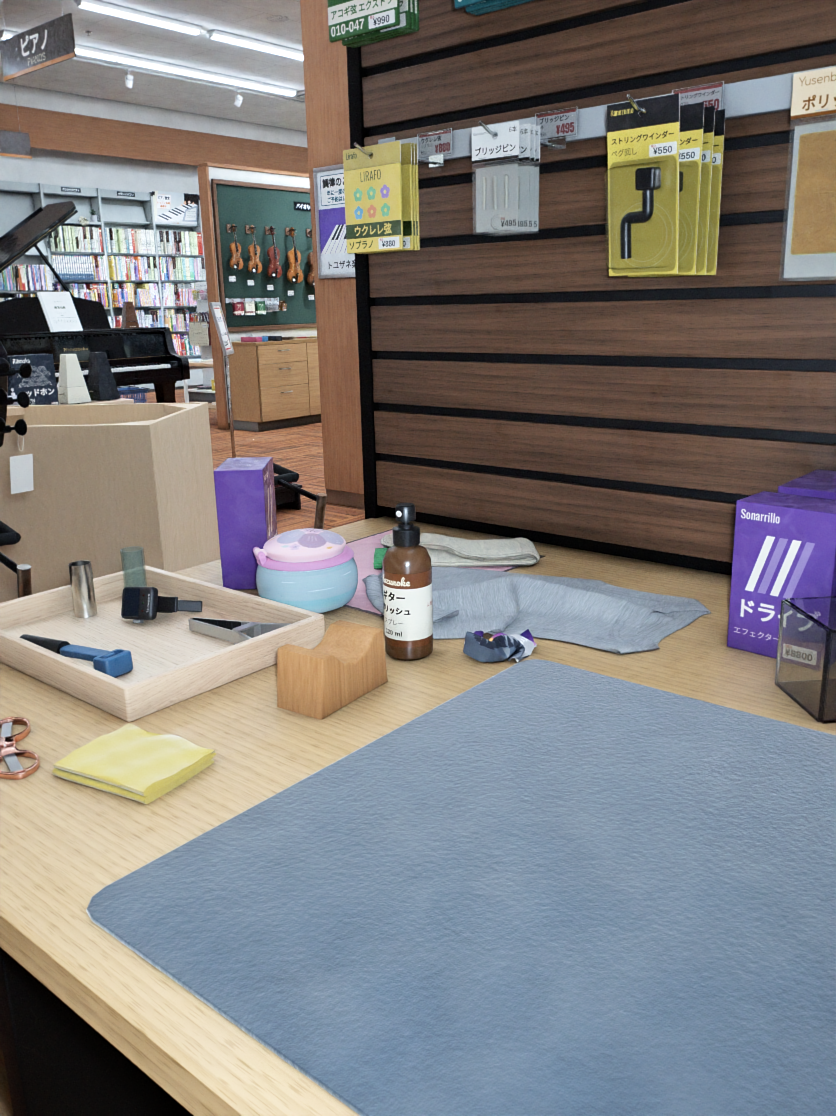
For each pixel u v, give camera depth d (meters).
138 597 0.950
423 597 0.839
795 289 0.968
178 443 2.188
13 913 0.509
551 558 1.177
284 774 0.652
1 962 0.586
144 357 6.438
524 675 0.806
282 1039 0.413
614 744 0.678
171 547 2.133
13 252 6.153
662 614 0.939
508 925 0.485
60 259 11.774
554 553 1.199
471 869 0.533
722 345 1.018
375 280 1.320
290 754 0.681
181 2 8.142
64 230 11.773
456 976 0.449
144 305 12.721
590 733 0.696
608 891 0.510
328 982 0.447
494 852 0.549
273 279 8.812
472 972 0.452
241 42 9.236
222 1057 0.408
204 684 0.791
